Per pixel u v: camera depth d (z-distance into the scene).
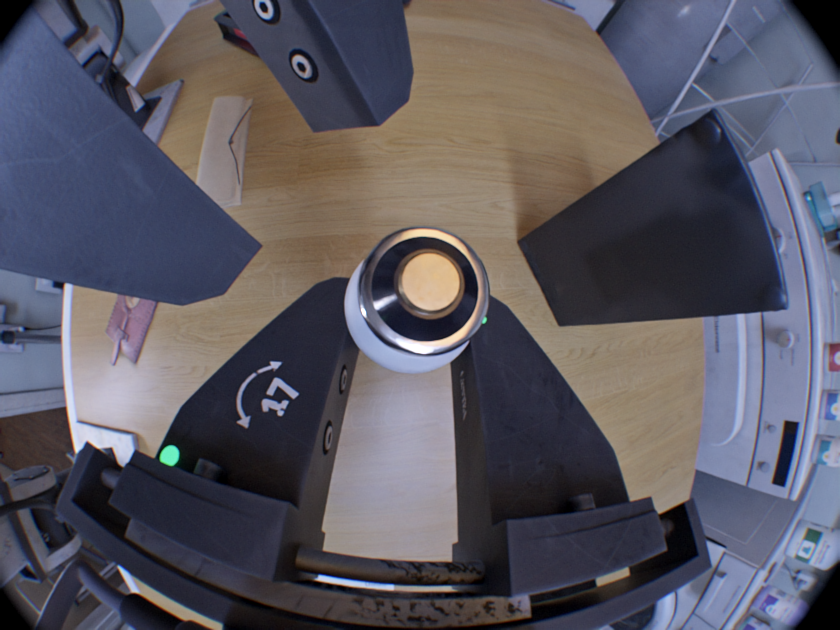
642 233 0.142
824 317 0.162
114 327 0.227
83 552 0.501
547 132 0.314
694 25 0.303
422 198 0.284
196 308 0.249
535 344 0.078
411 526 0.254
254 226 0.263
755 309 0.080
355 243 0.273
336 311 0.080
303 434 0.050
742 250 0.079
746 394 0.315
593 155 0.321
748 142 0.494
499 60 0.321
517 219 0.294
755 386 0.294
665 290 0.142
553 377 0.069
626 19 0.510
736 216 0.076
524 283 0.289
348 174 0.278
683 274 0.123
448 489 0.262
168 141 0.257
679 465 0.300
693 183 0.092
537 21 0.353
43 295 0.454
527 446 0.053
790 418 0.193
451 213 0.286
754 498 0.314
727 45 0.264
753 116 0.413
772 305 0.068
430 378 0.270
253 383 0.058
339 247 0.271
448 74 0.307
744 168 0.060
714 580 0.214
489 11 0.339
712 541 0.293
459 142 0.296
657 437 0.296
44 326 0.458
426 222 0.282
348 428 0.257
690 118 0.755
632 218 0.144
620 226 0.157
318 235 0.269
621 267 0.172
